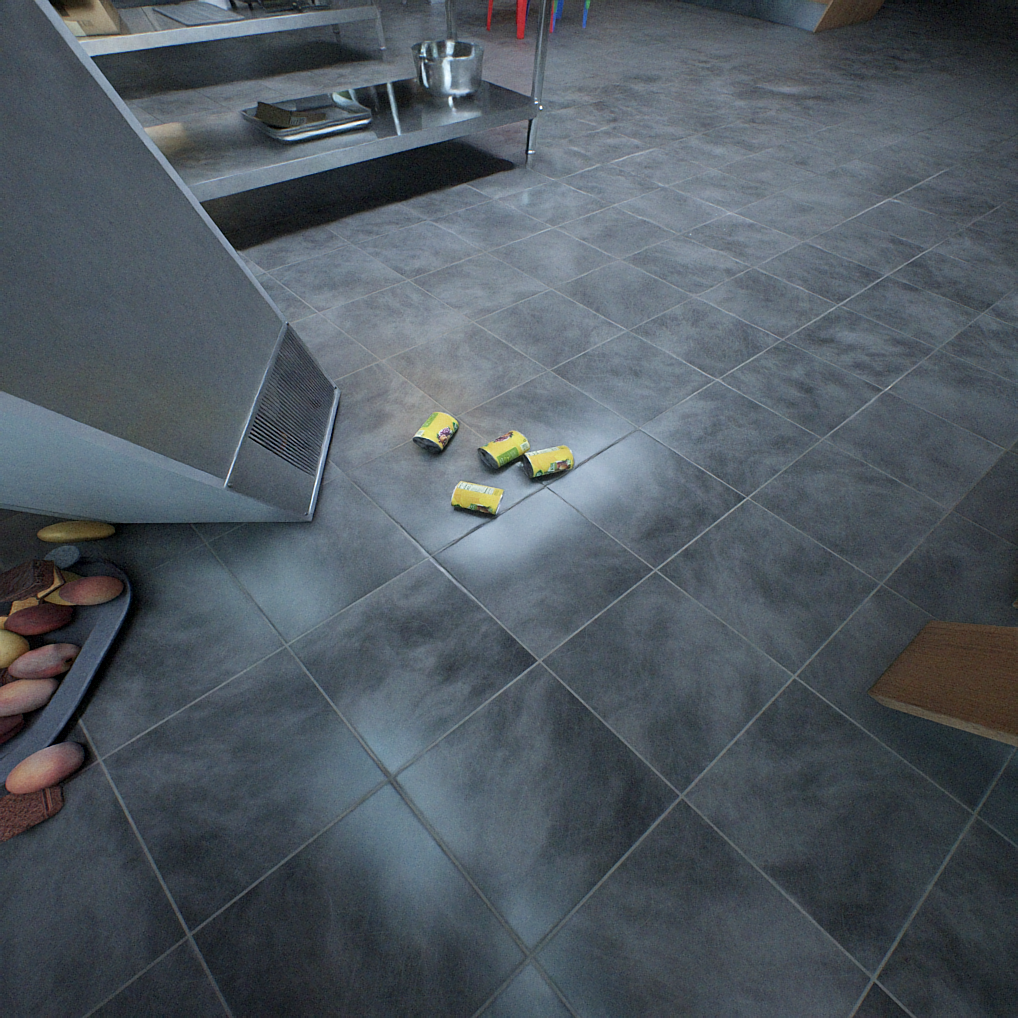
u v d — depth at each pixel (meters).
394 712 0.547
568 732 0.540
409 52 1.964
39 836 0.473
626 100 1.719
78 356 0.286
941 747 0.543
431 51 1.135
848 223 1.244
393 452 0.763
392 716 0.544
